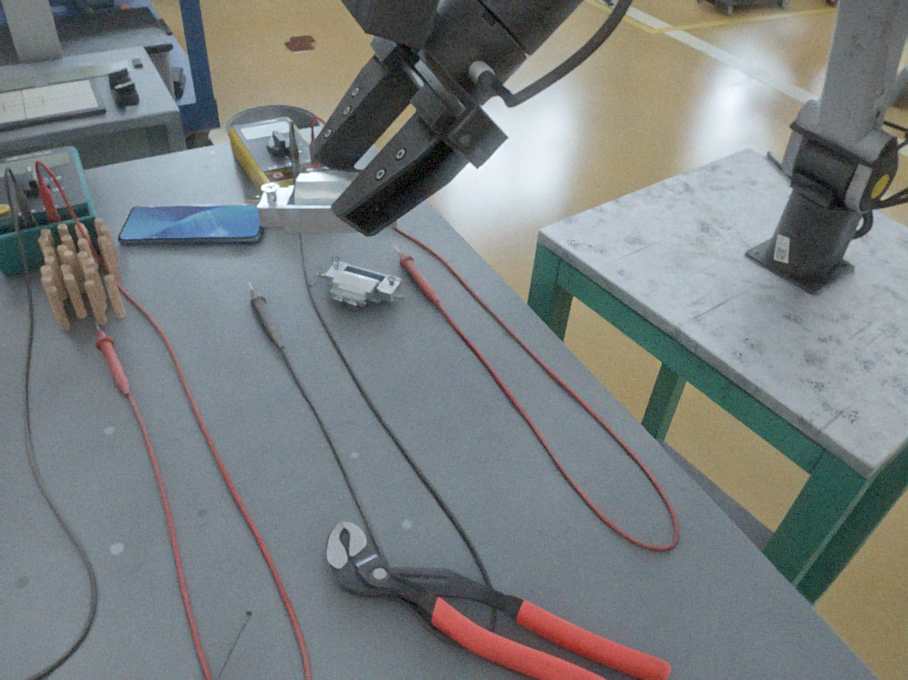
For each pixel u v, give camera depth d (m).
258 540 0.534
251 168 0.897
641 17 3.937
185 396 0.643
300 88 2.942
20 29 1.150
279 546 0.535
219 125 2.333
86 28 1.752
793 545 0.677
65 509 0.547
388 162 0.372
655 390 1.298
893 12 0.551
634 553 0.548
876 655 1.245
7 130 0.993
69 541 0.526
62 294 0.728
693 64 3.428
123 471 0.577
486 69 0.364
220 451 0.599
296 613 0.496
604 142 2.720
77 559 0.516
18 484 0.561
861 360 0.676
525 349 0.715
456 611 0.489
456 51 0.369
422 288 0.770
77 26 1.761
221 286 0.765
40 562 0.512
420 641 0.486
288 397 0.650
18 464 0.575
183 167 0.951
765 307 0.730
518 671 0.467
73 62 1.188
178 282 0.766
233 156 0.981
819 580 1.143
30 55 1.180
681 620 0.508
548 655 0.469
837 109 0.649
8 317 0.709
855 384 0.650
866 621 1.295
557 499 0.582
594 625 0.502
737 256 0.797
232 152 0.989
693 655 0.488
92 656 0.463
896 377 0.660
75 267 0.721
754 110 3.052
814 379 0.652
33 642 0.467
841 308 0.736
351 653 0.477
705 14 4.072
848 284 0.770
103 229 0.745
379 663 0.473
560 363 0.704
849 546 1.071
